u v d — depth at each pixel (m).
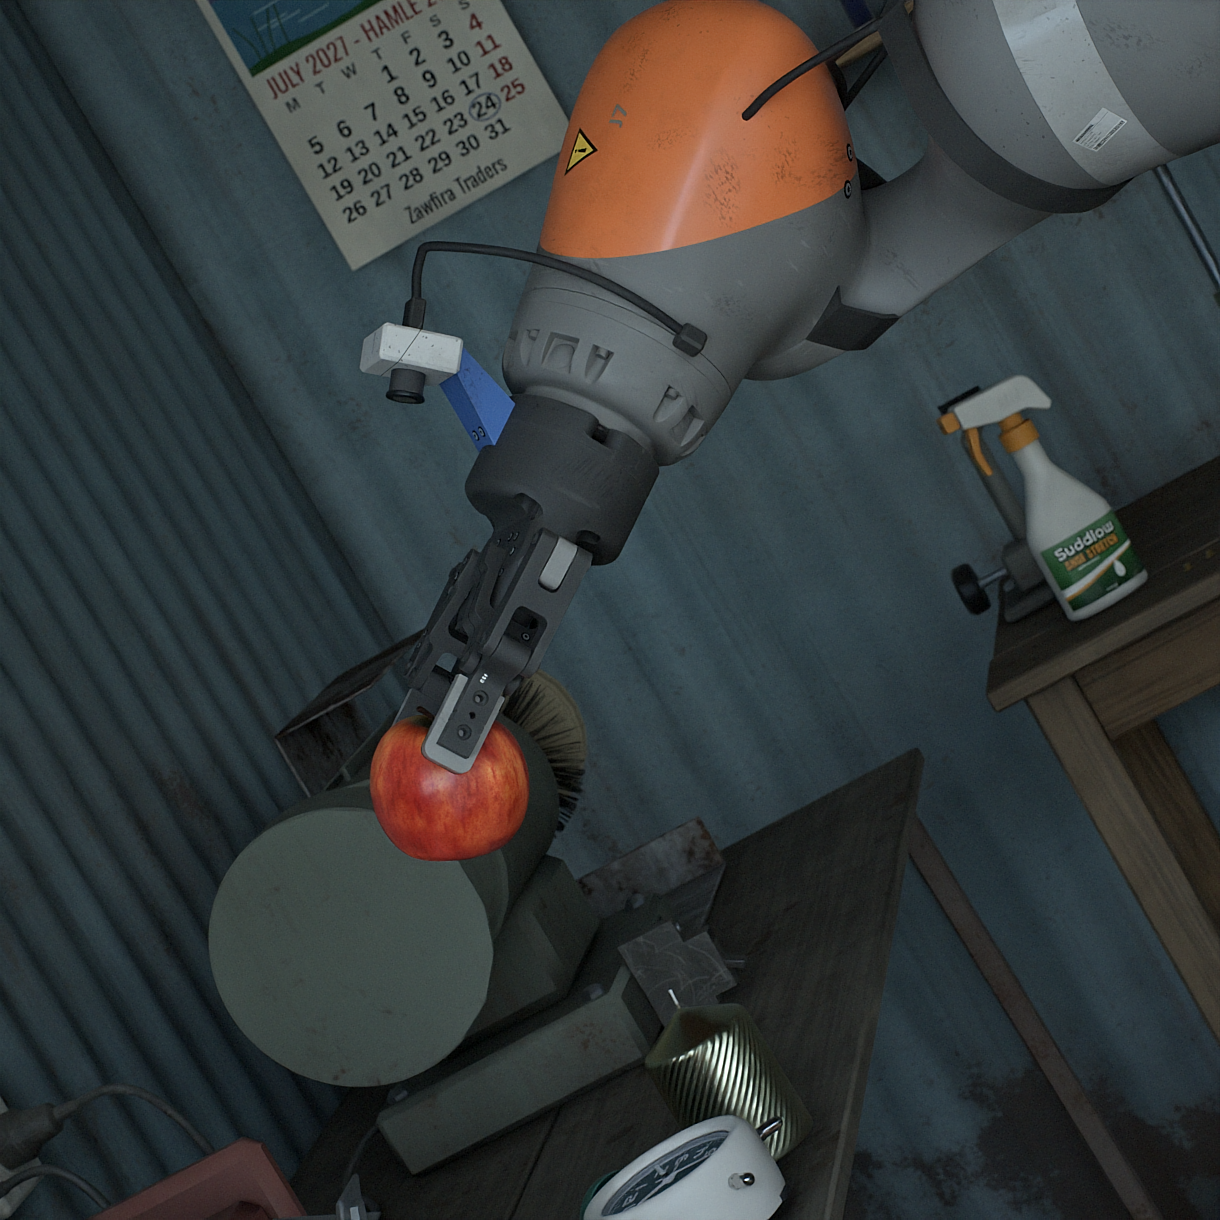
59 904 2.372
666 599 3.401
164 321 3.295
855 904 2.302
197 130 3.348
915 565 3.360
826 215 1.401
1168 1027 3.430
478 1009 2.054
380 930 2.051
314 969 2.060
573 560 1.322
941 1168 3.482
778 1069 1.842
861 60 3.273
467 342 3.363
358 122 3.325
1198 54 1.285
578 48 3.296
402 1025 2.061
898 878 2.337
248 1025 2.072
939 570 3.356
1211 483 3.153
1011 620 3.012
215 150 3.351
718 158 1.371
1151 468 3.319
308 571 3.287
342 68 3.317
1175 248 3.268
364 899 2.048
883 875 2.340
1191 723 3.360
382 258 3.361
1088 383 3.305
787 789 3.425
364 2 3.302
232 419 3.324
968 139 1.323
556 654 3.421
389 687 3.360
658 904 2.406
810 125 1.392
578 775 2.504
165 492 3.027
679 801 3.434
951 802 3.410
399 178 3.332
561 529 1.354
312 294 3.373
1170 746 3.324
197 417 3.235
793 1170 1.789
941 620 3.371
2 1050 2.167
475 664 1.323
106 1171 2.208
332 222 3.348
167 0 3.334
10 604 2.567
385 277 3.363
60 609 2.654
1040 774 3.387
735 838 3.441
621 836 3.448
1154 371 3.294
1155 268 3.281
